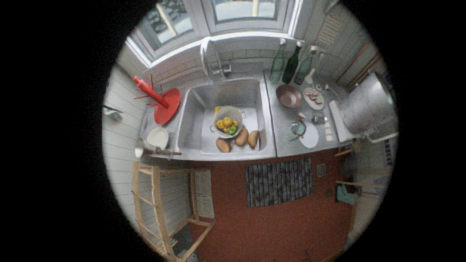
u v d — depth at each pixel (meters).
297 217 0.997
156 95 0.428
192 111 0.670
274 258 0.745
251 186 1.178
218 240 0.888
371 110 0.220
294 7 0.236
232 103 0.868
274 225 0.982
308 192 1.107
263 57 0.544
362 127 0.306
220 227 0.975
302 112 0.530
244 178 1.218
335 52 0.399
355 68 0.448
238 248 0.845
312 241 0.794
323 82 0.620
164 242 0.214
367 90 0.222
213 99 0.782
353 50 0.316
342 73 0.530
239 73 0.630
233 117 0.822
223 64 0.566
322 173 1.180
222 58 0.526
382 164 0.497
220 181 1.204
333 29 0.259
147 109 0.579
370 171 0.694
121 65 0.216
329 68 0.543
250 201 1.112
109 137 0.200
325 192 1.080
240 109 0.878
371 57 0.267
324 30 0.289
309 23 0.283
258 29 0.392
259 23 0.362
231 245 0.864
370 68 0.360
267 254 0.789
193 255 0.675
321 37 0.338
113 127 0.238
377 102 0.176
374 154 0.682
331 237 0.743
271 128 0.498
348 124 0.390
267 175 1.219
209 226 0.814
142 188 0.426
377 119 0.201
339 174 1.144
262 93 0.569
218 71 0.564
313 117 0.487
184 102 0.569
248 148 0.770
